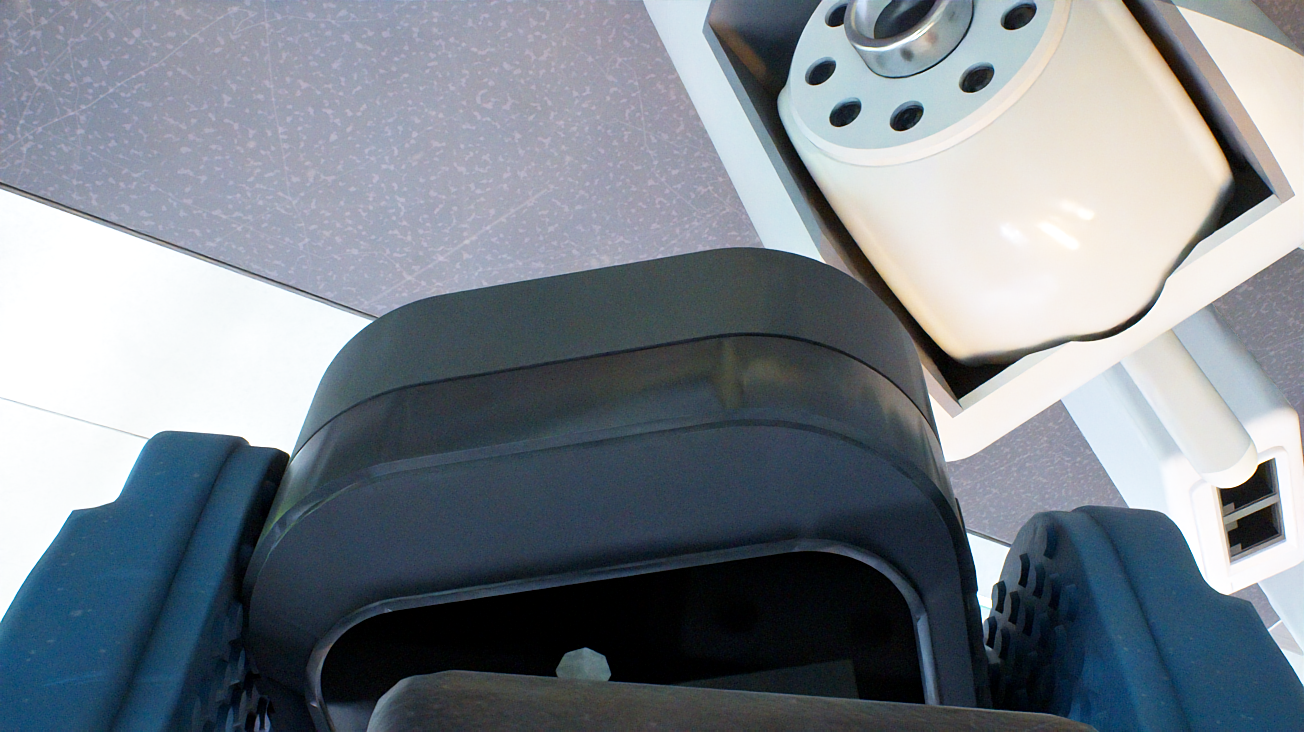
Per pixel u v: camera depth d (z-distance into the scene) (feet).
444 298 0.445
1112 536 0.436
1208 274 0.769
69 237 4.556
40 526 5.289
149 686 0.349
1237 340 1.084
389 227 1.105
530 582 0.387
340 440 0.395
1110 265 0.742
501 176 1.101
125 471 5.222
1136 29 0.724
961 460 1.458
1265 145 0.718
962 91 0.724
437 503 0.377
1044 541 0.451
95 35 0.952
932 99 0.732
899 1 0.764
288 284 1.118
